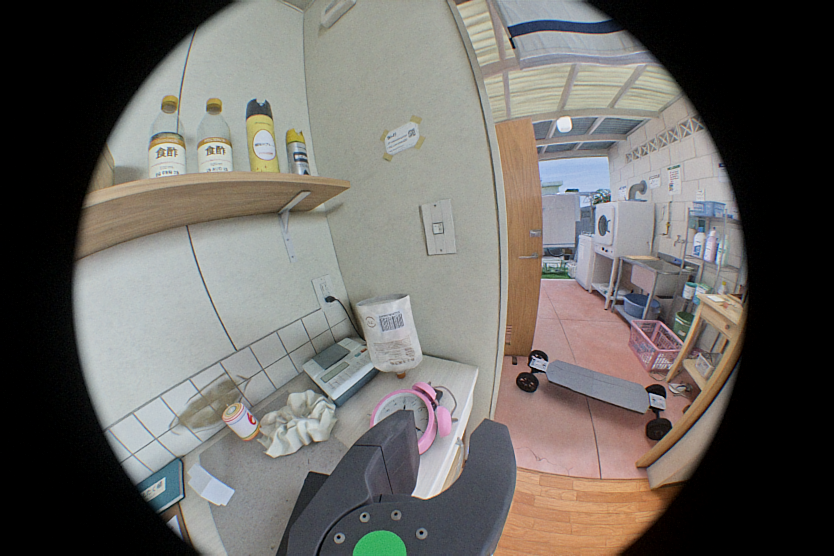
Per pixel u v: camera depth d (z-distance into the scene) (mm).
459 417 290
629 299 1375
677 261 783
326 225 554
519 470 613
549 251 4676
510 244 1132
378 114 330
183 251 227
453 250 370
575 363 1143
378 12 184
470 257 364
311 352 511
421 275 445
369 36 232
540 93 988
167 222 169
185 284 235
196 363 246
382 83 289
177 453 148
